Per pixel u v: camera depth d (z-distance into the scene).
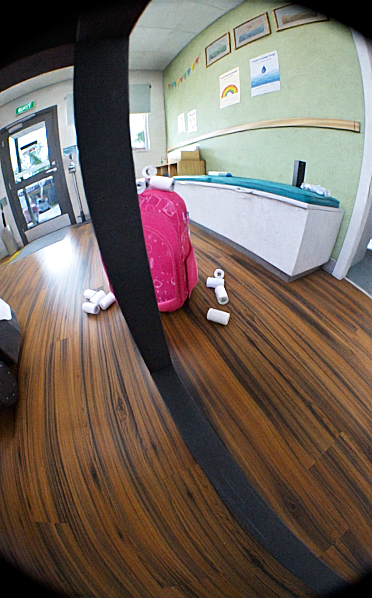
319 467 0.271
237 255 1.085
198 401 0.455
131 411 0.429
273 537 0.084
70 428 0.365
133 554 0.119
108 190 0.112
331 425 0.351
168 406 0.247
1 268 1.413
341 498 0.178
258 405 0.435
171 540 0.167
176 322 0.679
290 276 0.831
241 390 0.474
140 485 0.279
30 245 1.869
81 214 2.157
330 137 0.510
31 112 0.710
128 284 0.174
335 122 0.413
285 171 0.912
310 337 0.596
